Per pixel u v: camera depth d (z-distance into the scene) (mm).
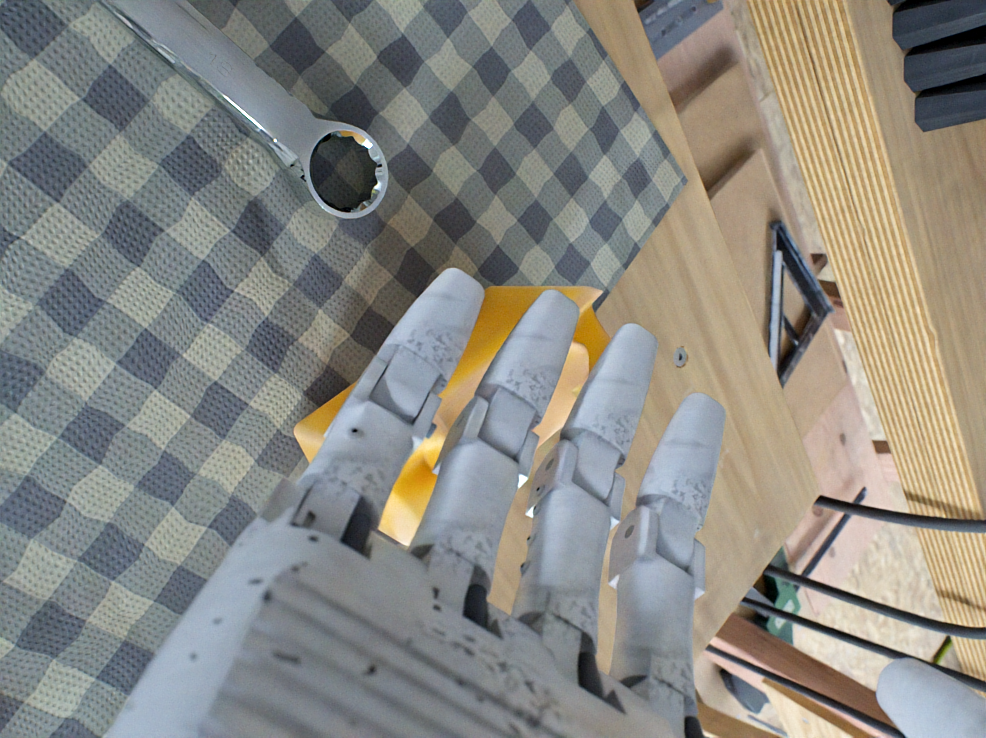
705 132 1013
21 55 190
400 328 145
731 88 1032
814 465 1275
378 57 244
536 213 286
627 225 313
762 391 377
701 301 345
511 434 147
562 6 283
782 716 859
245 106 213
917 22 293
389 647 76
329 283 242
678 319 337
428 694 75
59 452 204
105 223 205
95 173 202
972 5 279
